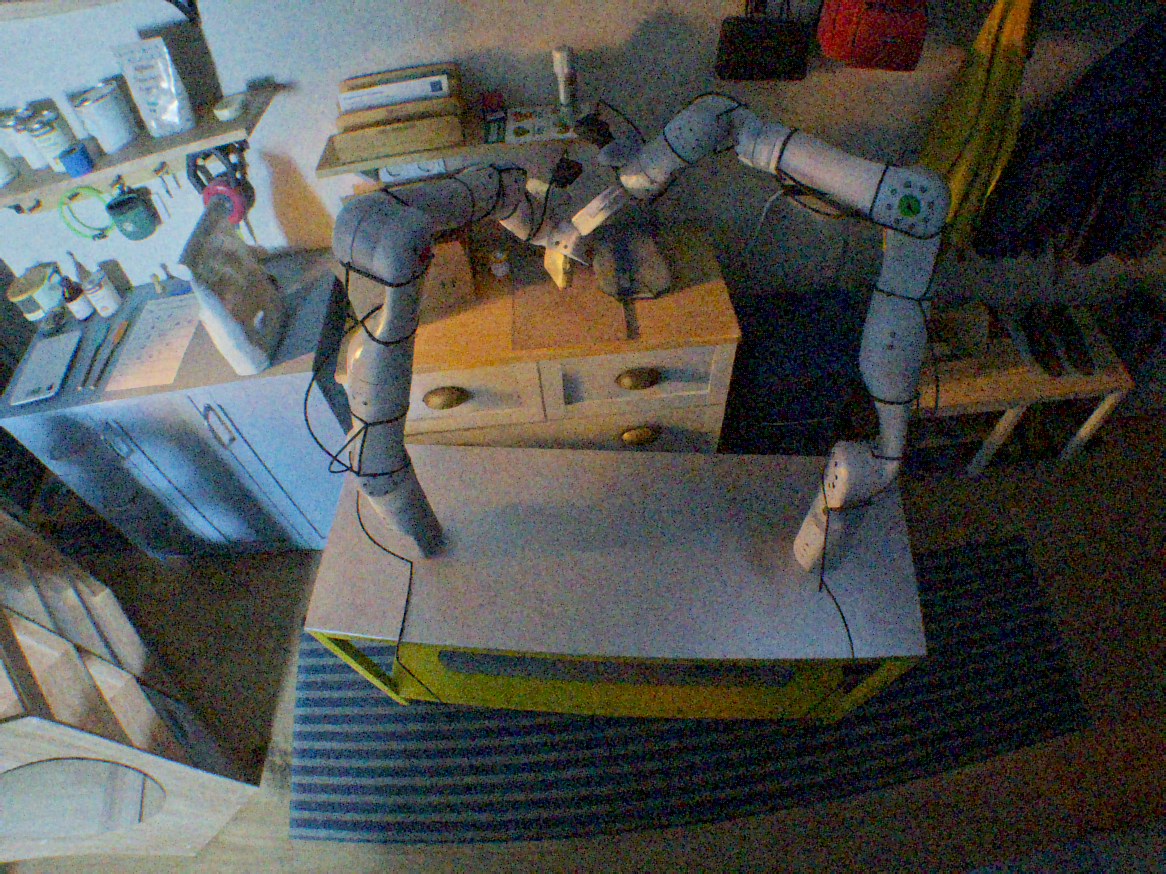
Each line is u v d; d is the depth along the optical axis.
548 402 1.457
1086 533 1.867
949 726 1.566
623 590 1.192
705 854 1.440
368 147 1.170
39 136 0.975
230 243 1.170
